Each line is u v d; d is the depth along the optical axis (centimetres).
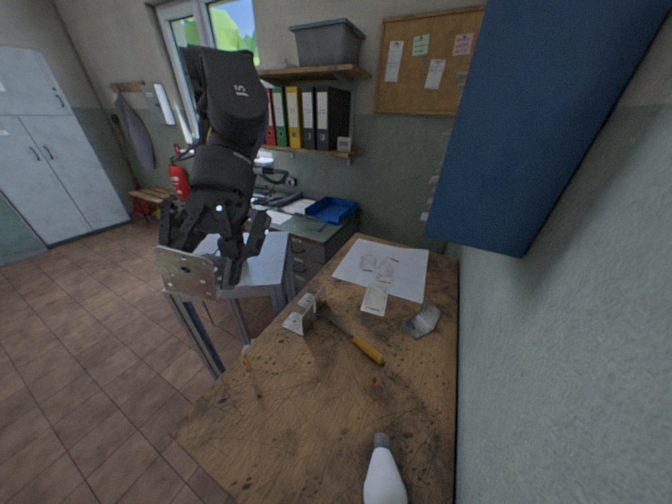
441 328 56.2
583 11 19.7
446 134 118.9
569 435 16.2
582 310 18.6
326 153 125.2
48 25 217.5
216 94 20.1
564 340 19.6
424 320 57.8
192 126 215.8
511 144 26.5
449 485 31.7
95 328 151.2
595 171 22.0
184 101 204.6
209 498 85.9
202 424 37.1
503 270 38.8
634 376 13.1
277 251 82.5
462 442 34.6
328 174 164.9
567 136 24.0
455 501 30.8
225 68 20.6
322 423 37.9
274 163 183.7
